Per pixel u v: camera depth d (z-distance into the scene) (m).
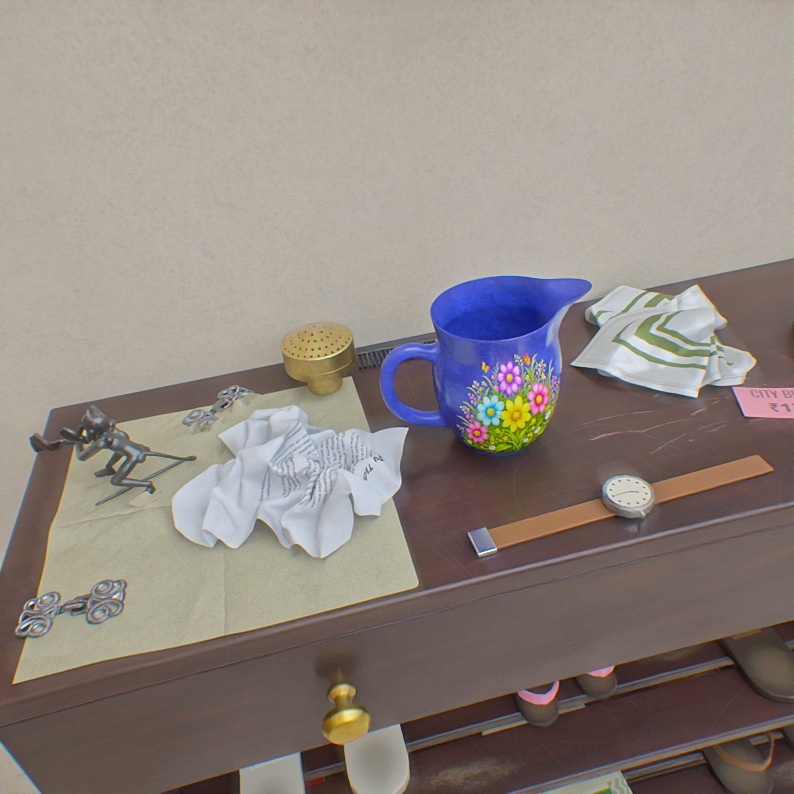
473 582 0.469
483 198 0.677
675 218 0.738
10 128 0.559
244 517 0.532
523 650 0.530
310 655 0.477
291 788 0.712
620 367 0.626
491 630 0.507
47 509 0.566
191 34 0.550
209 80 0.570
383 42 0.582
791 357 0.633
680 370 0.615
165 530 0.533
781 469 0.524
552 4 0.595
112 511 0.552
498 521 0.508
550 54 0.617
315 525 0.507
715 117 0.685
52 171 0.582
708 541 0.499
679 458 0.543
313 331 0.625
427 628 0.489
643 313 0.686
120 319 0.665
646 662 0.799
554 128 0.655
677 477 0.523
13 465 0.728
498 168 0.664
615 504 0.496
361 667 0.497
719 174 0.720
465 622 0.495
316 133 0.610
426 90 0.610
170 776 0.517
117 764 0.495
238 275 0.666
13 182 0.581
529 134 0.652
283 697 0.496
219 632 0.453
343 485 0.491
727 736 0.732
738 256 0.783
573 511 0.505
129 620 0.469
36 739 0.461
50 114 0.559
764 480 0.516
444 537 0.501
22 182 0.582
